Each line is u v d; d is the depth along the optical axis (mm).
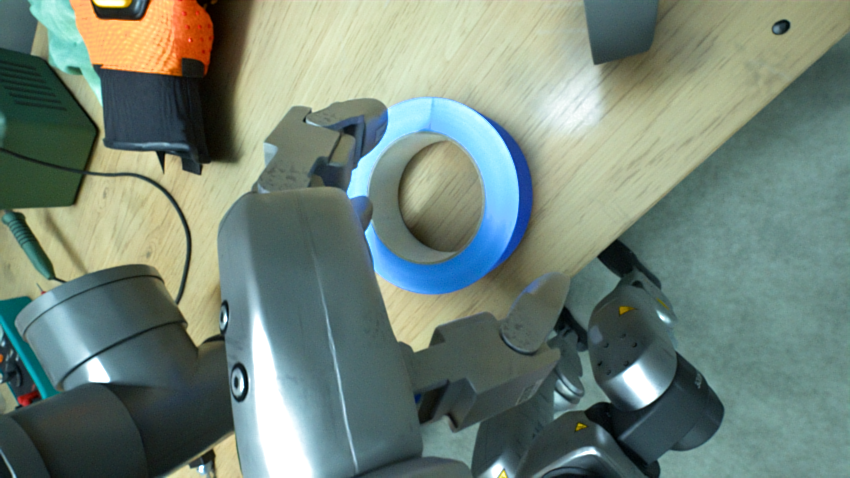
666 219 989
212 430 267
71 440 202
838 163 839
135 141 299
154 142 298
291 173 118
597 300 1085
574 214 233
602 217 227
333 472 75
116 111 297
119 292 261
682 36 200
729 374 975
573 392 759
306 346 82
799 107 854
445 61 255
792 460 944
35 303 242
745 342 953
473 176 257
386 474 75
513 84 238
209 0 310
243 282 88
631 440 404
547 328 133
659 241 1002
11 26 461
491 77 243
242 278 88
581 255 235
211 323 394
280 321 83
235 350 85
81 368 242
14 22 460
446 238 271
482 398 113
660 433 399
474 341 122
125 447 217
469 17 244
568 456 395
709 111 199
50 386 503
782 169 880
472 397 110
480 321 129
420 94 265
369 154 244
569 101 226
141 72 286
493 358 119
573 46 222
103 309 251
